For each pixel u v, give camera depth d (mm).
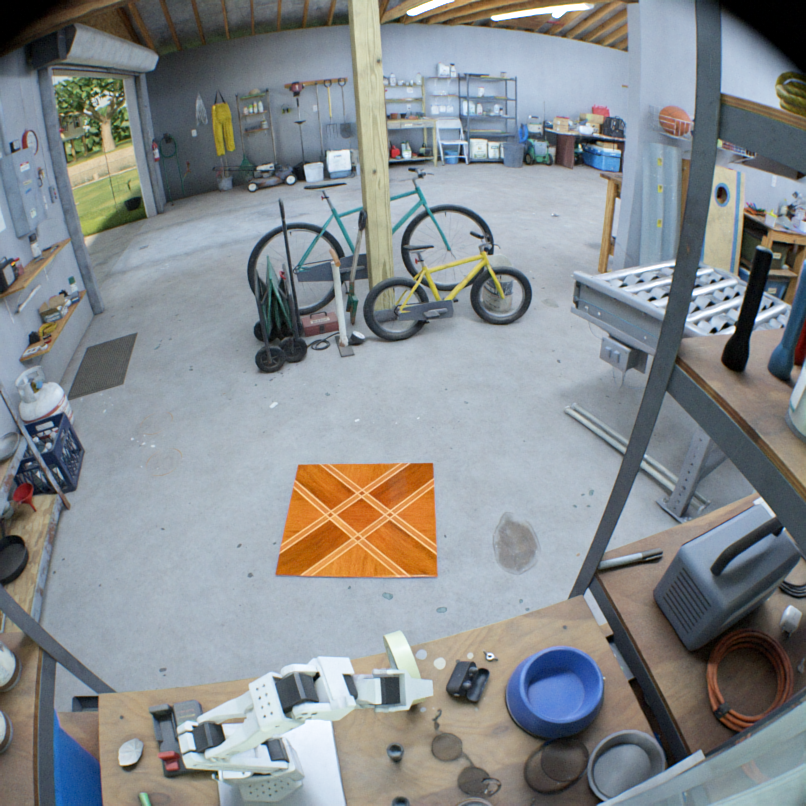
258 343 3152
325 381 2780
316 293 3664
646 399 592
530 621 796
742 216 2960
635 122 2601
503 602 1721
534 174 7075
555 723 614
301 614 1726
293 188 6692
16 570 1654
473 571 1830
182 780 597
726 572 611
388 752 596
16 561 1736
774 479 394
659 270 2161
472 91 7091
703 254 3094
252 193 6738
